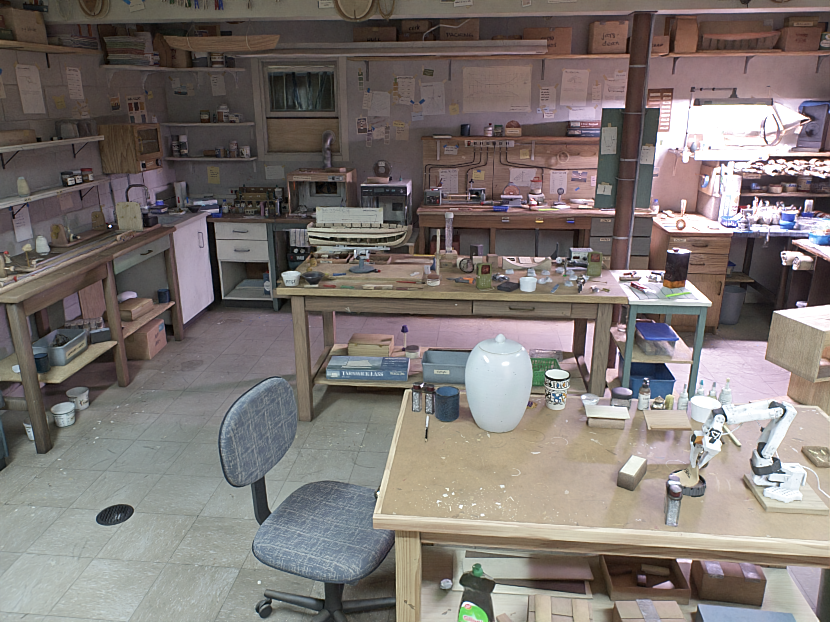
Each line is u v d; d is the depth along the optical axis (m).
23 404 3.314
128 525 2.823
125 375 4.140
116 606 2.377
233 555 2.636
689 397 3.394
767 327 5.137
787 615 1.952
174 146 5.720
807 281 4.776
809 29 4.830
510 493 1.730
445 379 3.651
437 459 1.893
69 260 3.679
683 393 2.139
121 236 4.171
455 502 1.694
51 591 2.450
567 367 3.865
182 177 5.936
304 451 3.398
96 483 3.129
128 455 3.370
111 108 4.875
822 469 1.832
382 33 5.135
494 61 5.352
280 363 4.506
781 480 1.678
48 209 4.194
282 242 5.801
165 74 5.664
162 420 3.729
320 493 2.233
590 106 5.383
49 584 2.485
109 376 4.314
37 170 4.080
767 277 5.666
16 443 3.492
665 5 3.397
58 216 4.300
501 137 5.305
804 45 4.865
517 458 1.895
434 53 4.865
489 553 2.347
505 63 5.348
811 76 5.143
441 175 5.658
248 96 5.648
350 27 5.387
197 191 5.963
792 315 3.557
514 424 2.029
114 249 4.031
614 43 4.996
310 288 3.416
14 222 3.883
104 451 3.409
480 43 4.808
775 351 3.637
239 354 4.665
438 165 5.627
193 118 5.758
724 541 1.552
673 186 5.512
